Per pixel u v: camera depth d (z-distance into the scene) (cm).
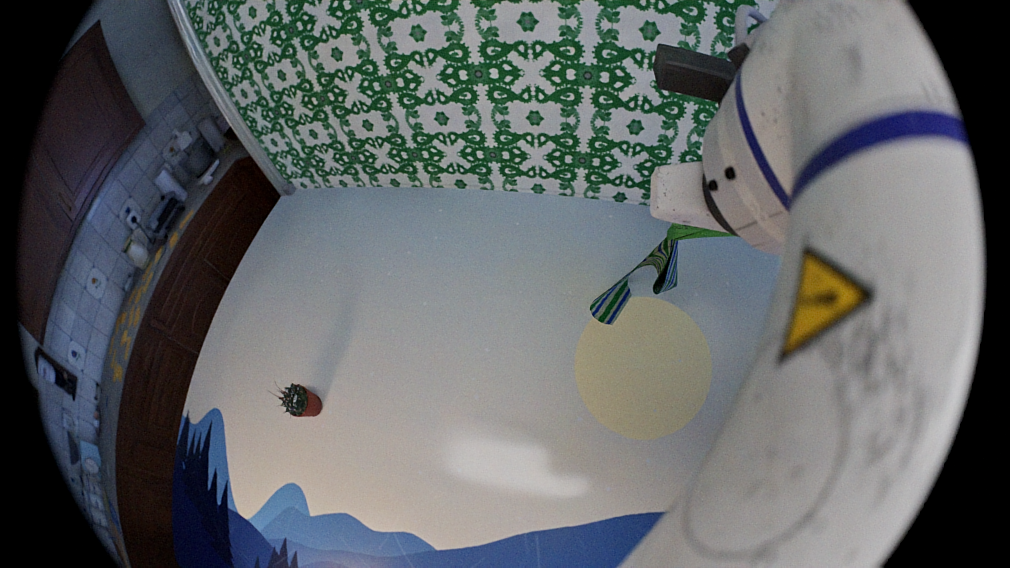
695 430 34.4
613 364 42.1
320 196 72.5
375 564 27.8
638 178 52.0
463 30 35.3
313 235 64.7
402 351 47.1
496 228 58.3
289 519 31.0
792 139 5.7
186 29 25.3
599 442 36.3
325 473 36.4
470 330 47.9
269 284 58.6
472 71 41.3
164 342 72.7
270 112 52.1
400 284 54.1
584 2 28.5
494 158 56.3
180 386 78.5
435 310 50.5
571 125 46.4
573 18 30.9
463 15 33.2
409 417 41.2
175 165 99.0
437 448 38.4
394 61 41.0
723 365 38.5
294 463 37.1
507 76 41.1
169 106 81.0
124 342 55.2
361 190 70.6
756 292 43.7
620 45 32.5
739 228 12.3
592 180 55.5
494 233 57.7
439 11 32.9
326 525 31.2
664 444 34.3
